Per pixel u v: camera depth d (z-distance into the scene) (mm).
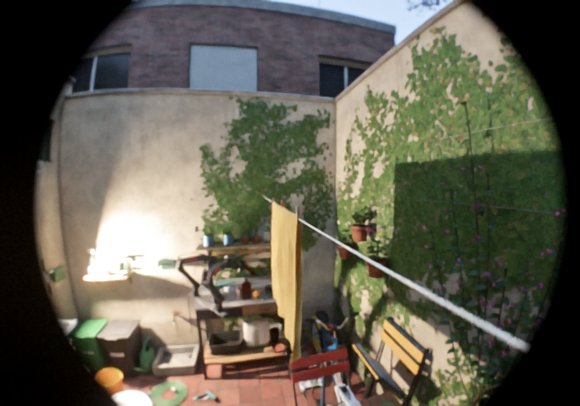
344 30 5397
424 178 1380
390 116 1685
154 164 2253
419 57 1335
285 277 1173
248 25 4853
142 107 2166
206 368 2167
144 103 2167
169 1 4333
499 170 921
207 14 4610
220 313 1959
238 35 4828
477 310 1026
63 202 2047
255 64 5048
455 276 1172
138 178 2227
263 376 2235
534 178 772
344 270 2561
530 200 793
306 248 2733
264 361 2457
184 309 2461
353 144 2281
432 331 1320
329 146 2684
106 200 2166
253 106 2430
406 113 1503
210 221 2444
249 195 2511
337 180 2685
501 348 877
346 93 2368
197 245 2435
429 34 1234
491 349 861
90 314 2204
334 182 2742
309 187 2668
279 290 1424
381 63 1721
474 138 1033
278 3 4922
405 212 1563
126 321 2221
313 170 2665
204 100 2309
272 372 2294
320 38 5277
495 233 949
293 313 1039
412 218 1494
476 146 1026
